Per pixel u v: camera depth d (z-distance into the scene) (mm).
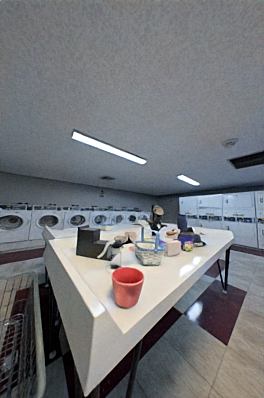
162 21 562
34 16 558
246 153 1787
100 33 606
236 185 3903
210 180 3374
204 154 1855
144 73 778
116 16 551
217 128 1271
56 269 502
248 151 1727
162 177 3206
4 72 795
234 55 677
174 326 918
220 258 2294
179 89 874
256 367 687
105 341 240
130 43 640
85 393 204
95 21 568
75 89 896
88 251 677
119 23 572
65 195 3976
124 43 640
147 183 3976
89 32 604
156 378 631
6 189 3106
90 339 232
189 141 1521
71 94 936
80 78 819
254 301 1201
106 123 1243
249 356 739
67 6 528
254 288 1408
